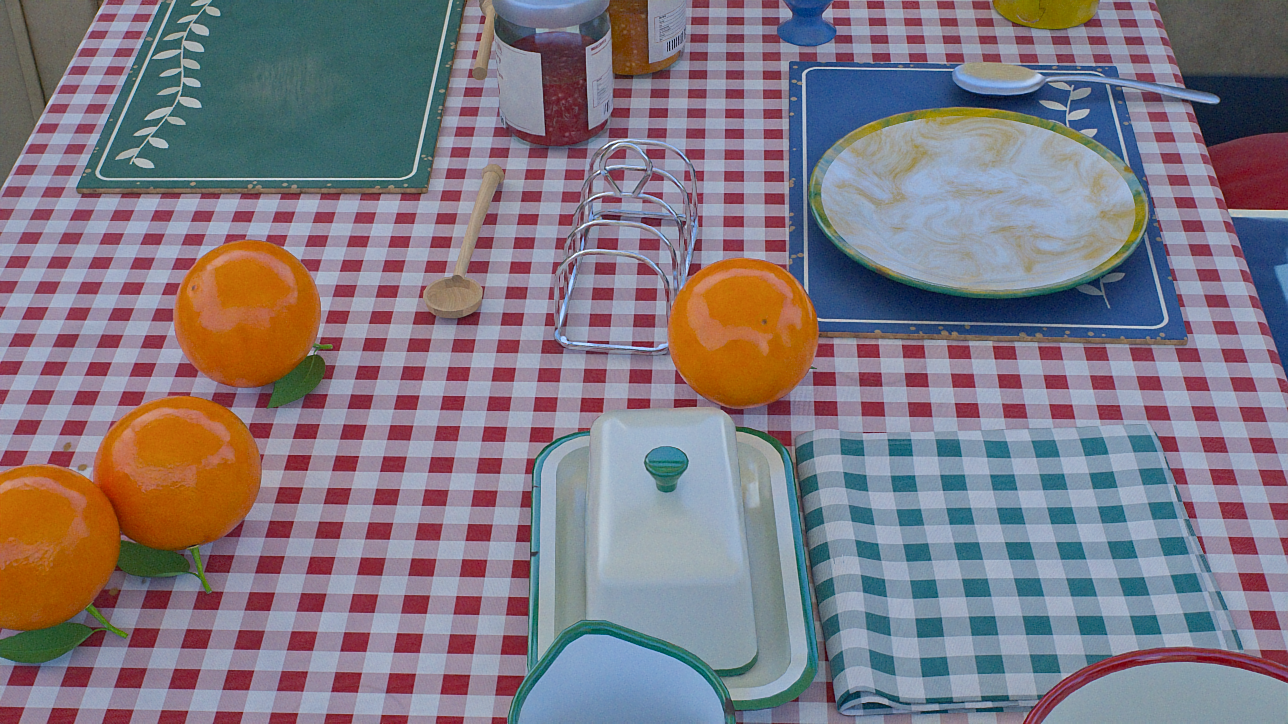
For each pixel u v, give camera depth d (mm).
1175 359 1055
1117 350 1062
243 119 1259
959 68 1273
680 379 1048
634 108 1271
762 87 1289
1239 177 2140
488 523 962
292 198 1194
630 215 1165
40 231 1170
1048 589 914
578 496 973
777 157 1221
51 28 1795
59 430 1024
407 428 1020
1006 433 1004
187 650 898
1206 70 2387
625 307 1100
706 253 1140
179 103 1276
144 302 1112
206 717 866
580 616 908
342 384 1050
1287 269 1526
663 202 1078
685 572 848
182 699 874
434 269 1132
